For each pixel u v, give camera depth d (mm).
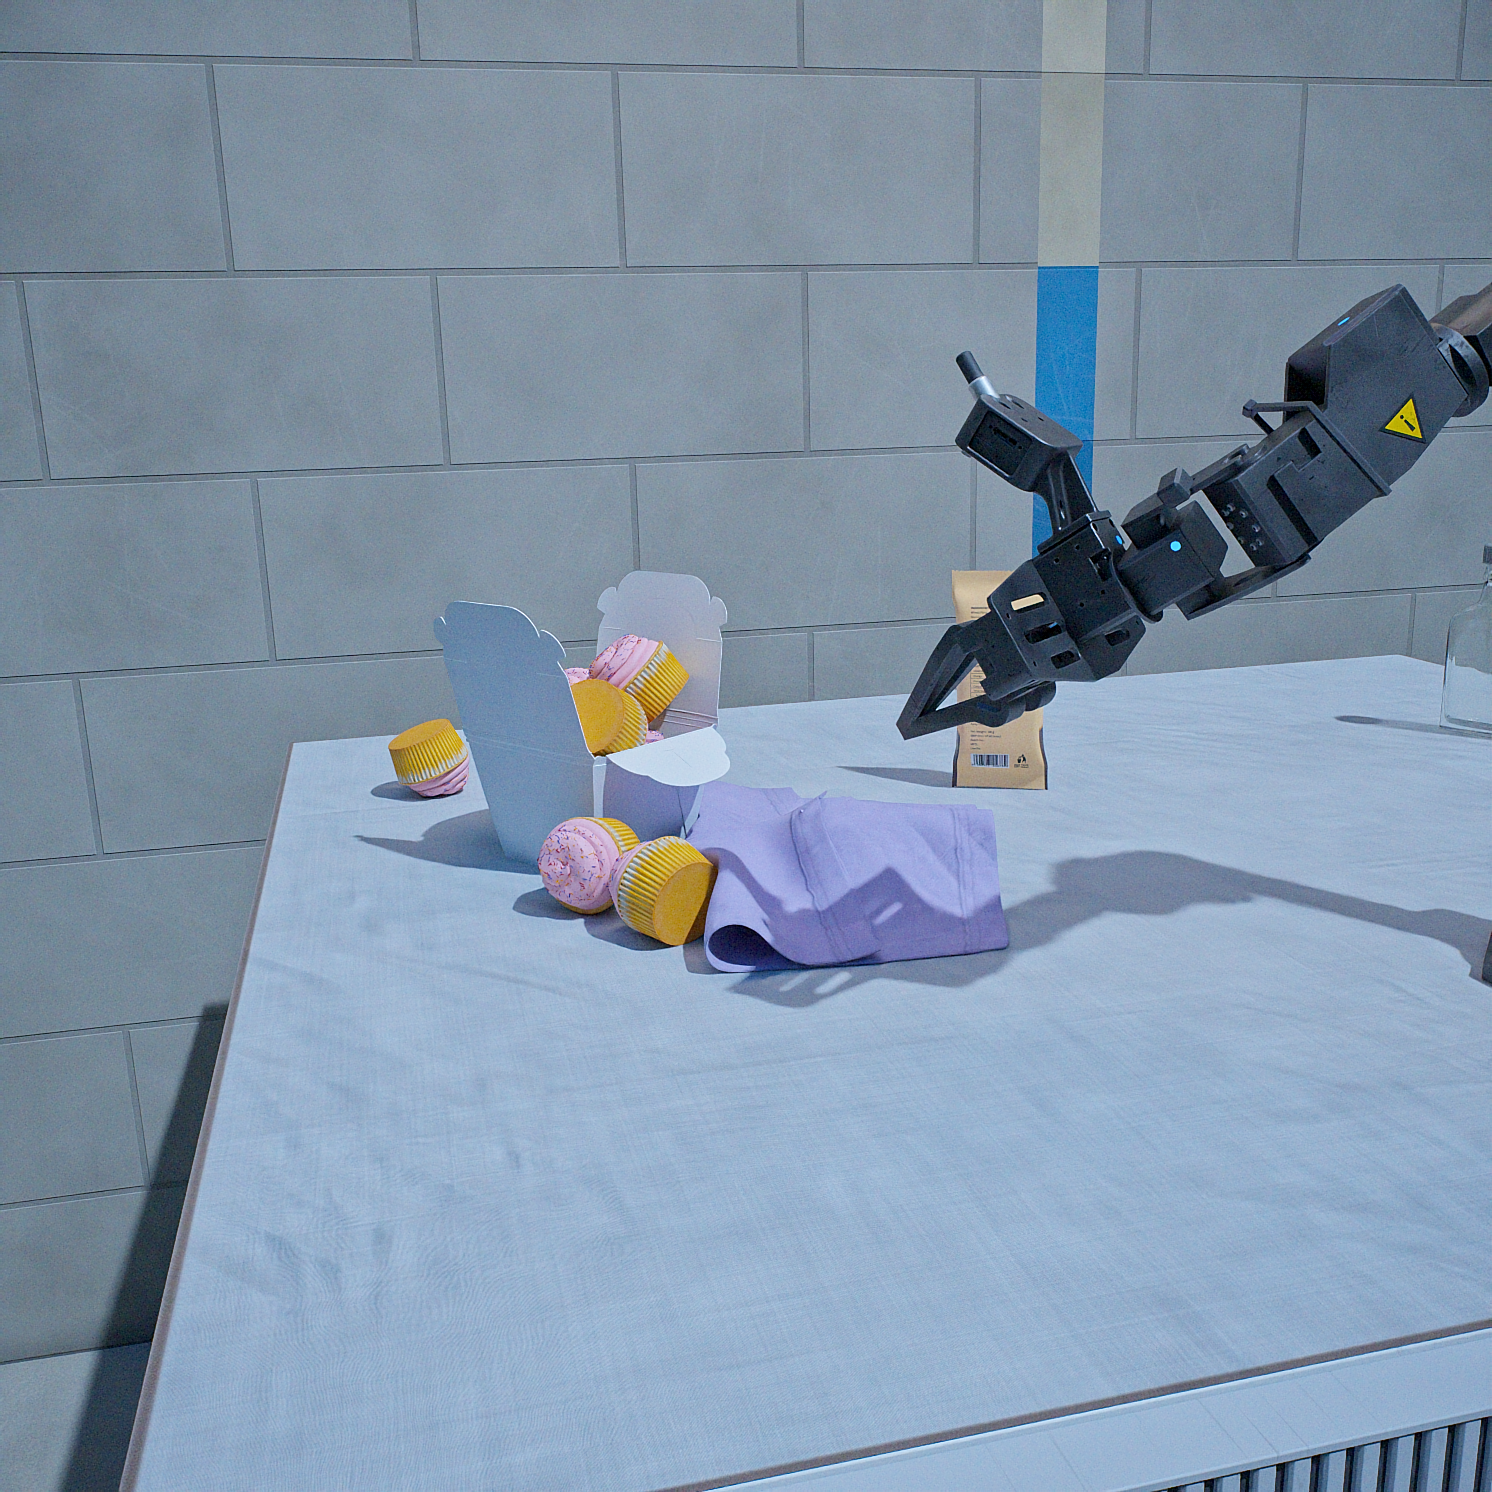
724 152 1552
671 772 953
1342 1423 463
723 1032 749
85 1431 1575
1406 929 861
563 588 1622
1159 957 830
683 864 849
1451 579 1871
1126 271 1680
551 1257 558
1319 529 624
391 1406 478
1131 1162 614
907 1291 531
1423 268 1761
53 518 1490
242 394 1502
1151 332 1704
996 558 1727
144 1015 1630
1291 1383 482
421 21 1458
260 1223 587
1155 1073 692
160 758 1569
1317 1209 576
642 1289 537
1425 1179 595
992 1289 531
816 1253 556
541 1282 543
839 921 867
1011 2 1581
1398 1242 553
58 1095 1630
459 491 1573
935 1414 467
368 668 1595
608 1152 634
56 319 1448
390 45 1457
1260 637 1830
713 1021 762
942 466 1686
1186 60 1638
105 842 1577
